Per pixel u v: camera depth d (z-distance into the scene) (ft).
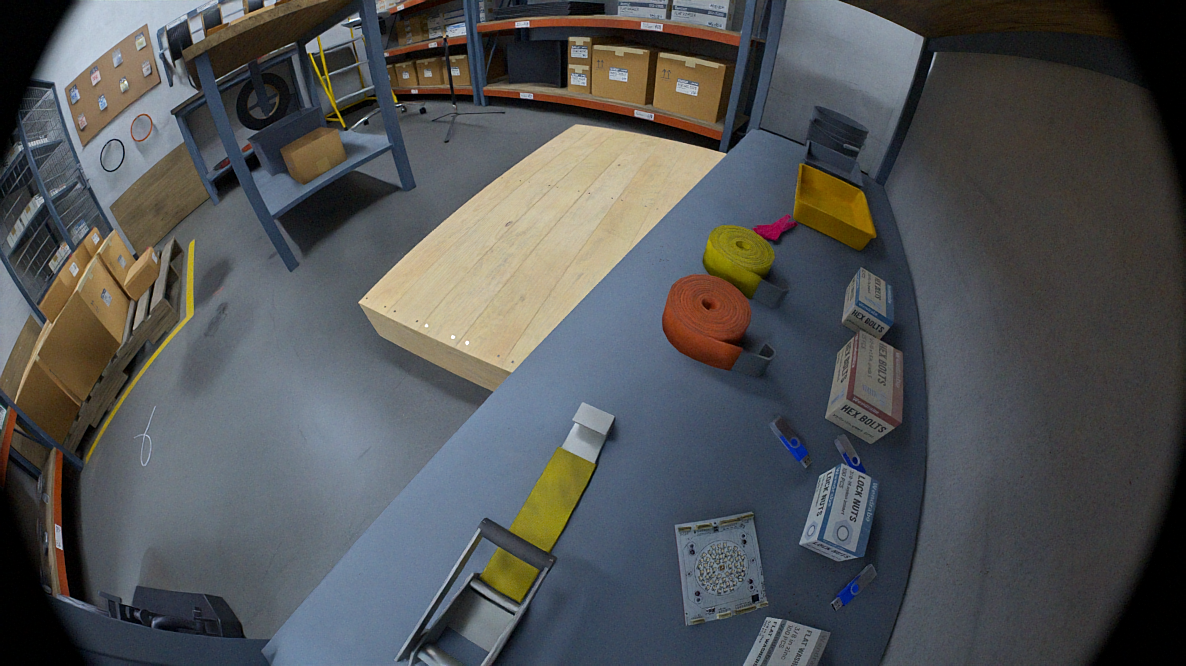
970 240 1.315
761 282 1.653
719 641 0.755
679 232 2.143
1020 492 0.449
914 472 1.056
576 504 1.088
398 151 3.575
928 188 2.097
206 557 1.021
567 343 1.554
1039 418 0.484
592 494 1.122
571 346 1.543
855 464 1.101
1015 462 0.540
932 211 1.963
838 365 1.429
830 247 2.153
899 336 1.601
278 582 1.138
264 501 1.465
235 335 2.380
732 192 2.572
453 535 0.995
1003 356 0.823
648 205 2.967
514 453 1.214
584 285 2.270
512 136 5.228
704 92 4.371
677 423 1.304
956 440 0.989
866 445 1.183
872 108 3.791
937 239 1.804
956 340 1.283
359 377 2.193
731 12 3.844
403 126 6.247
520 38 6.584
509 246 2.541
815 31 3.525
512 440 1.248
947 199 1.704
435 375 2.242
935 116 1.983
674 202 3.025
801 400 1.355
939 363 1.400
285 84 3.607
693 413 1.332
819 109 4.088
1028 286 0.707
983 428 0.821
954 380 1.190
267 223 2.507
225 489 1.422
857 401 1.117
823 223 2.200
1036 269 0.652
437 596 0.706
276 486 1.558
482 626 0.787
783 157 3.311
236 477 1.511
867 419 1.127
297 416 1.928
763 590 0.851
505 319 2.069
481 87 6.416
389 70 7.745
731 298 1.531
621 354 1.519
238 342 2.325
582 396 1.381
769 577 0.887
